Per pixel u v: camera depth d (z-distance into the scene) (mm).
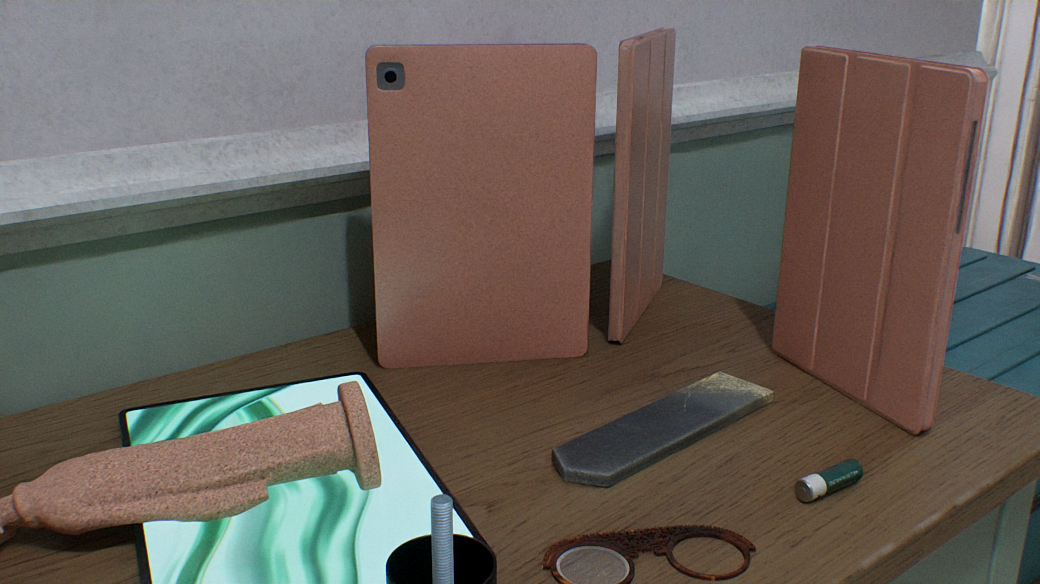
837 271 748
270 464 572
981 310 1161
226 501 563
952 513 611
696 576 536
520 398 748
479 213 769
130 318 759
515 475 639
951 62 1442
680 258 1170
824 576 540
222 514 564
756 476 641
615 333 845
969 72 615
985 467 655
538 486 627
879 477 642
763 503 610
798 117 769
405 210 758
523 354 815
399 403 738
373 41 833
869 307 721
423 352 798
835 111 730
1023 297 1206
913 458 666
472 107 741
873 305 717
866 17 1289
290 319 850
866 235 715
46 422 703
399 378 781
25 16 660
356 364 806
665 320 908
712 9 1094
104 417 712
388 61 719
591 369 801
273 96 788
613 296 835
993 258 1358
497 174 761
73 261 721
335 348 837
